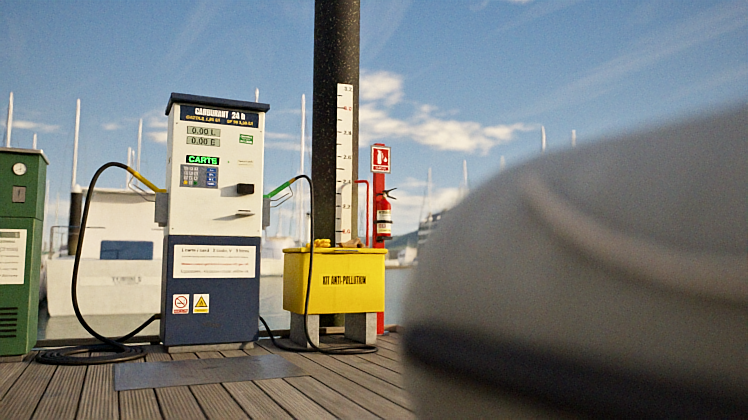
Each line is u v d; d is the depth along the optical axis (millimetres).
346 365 3115
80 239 3421
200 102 3582
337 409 2194
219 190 3624
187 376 2762
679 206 325
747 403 240
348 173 4637
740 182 301
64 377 2725
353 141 4720
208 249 3566
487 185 557
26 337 3118
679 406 265
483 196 537
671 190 339
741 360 260
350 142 4666
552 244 402
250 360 3216
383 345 3853
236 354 3440
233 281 3616
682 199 327
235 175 3674
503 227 466
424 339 483
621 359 320
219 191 3623
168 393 2426
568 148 527
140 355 3270
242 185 3628
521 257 426
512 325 410
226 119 3678
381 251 3958
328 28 4735
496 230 472
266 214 3831
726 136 342
